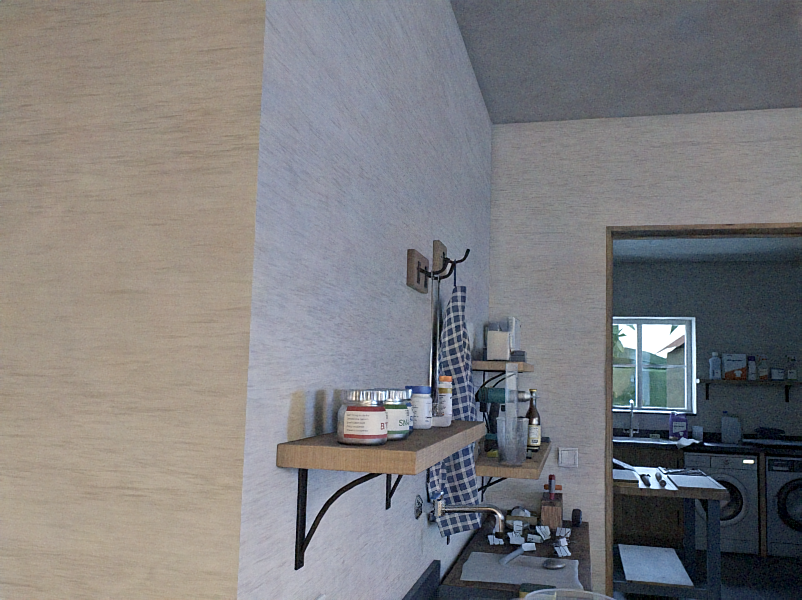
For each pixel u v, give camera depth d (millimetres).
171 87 988
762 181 3120
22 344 1003
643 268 7237
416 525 1876
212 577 903
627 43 2567
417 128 1865
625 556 5169
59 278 1000
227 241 944
